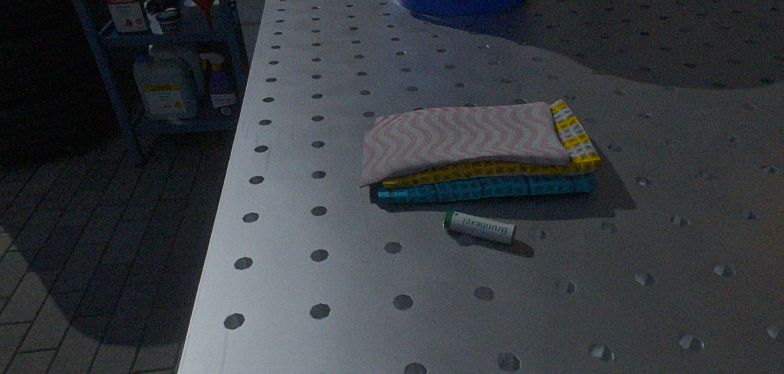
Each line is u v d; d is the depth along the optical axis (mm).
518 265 354
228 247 377
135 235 1688
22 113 1883
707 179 425
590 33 686
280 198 422
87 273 1558
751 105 521
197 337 315
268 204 416
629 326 312
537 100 543
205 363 300
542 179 409
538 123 450
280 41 701
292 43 694
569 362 293
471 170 403
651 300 327
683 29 686
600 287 337
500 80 584
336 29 732
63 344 1356
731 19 708
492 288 338
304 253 369
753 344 300
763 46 632
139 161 1999
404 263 358
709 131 483
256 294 340
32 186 1926
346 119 525
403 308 342
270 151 480
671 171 435
